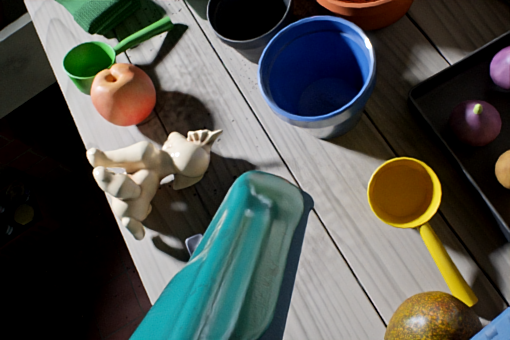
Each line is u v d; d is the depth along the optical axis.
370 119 0.606
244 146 0.637
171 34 0.727
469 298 0.494
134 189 0.573
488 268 0.515
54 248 1.715
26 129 1.630
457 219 0.538
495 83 0.551
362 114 0.592
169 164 0.604
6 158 1.573
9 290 1.714
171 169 0.607
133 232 0.587
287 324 0.554
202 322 0.056
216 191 0.629
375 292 0.539
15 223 1.680
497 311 0.500
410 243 0.544
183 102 0.684
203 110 0.671
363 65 0.555
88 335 1.580
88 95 0.735
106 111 0.635
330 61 0.600
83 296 1.627
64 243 1.710
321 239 0.572
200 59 0.699
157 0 0.755
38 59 1.284
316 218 0.582
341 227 0.571
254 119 0.645
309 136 0.617
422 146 0.573
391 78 0.610
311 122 0.514
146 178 0.593
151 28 0.709
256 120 0.644
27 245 1.724
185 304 0.059
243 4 0.656
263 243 0.068
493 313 0.501
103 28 0.749
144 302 1.561
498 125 0.522
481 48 0.557
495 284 0.509
